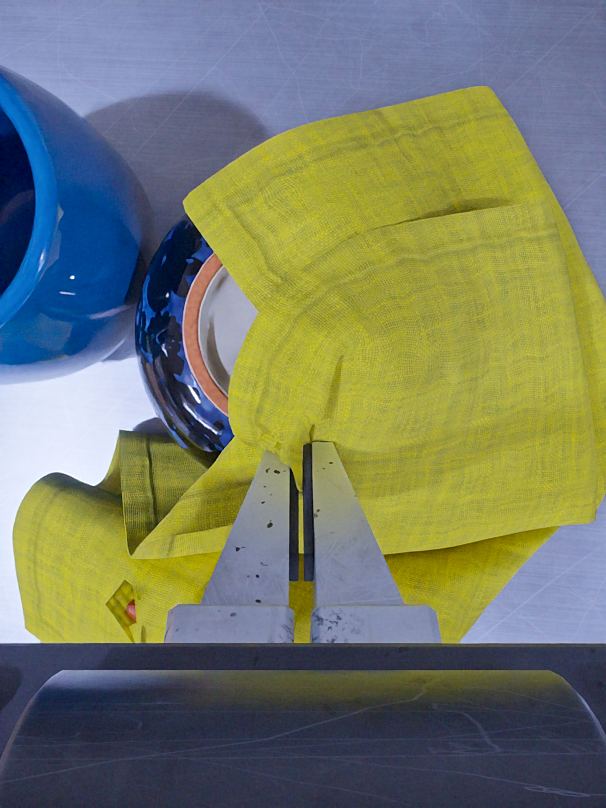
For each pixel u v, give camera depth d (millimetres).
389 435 164
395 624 118
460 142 203
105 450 246
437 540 194
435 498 183
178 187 239
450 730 72
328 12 233
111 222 171
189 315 163
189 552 183
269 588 127
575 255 215
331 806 66
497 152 209
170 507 206
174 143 239
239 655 97
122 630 187
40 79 240
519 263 183
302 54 234
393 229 164
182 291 172
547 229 189
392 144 184
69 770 68
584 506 205
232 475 164
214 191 164
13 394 247
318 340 146
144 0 237
